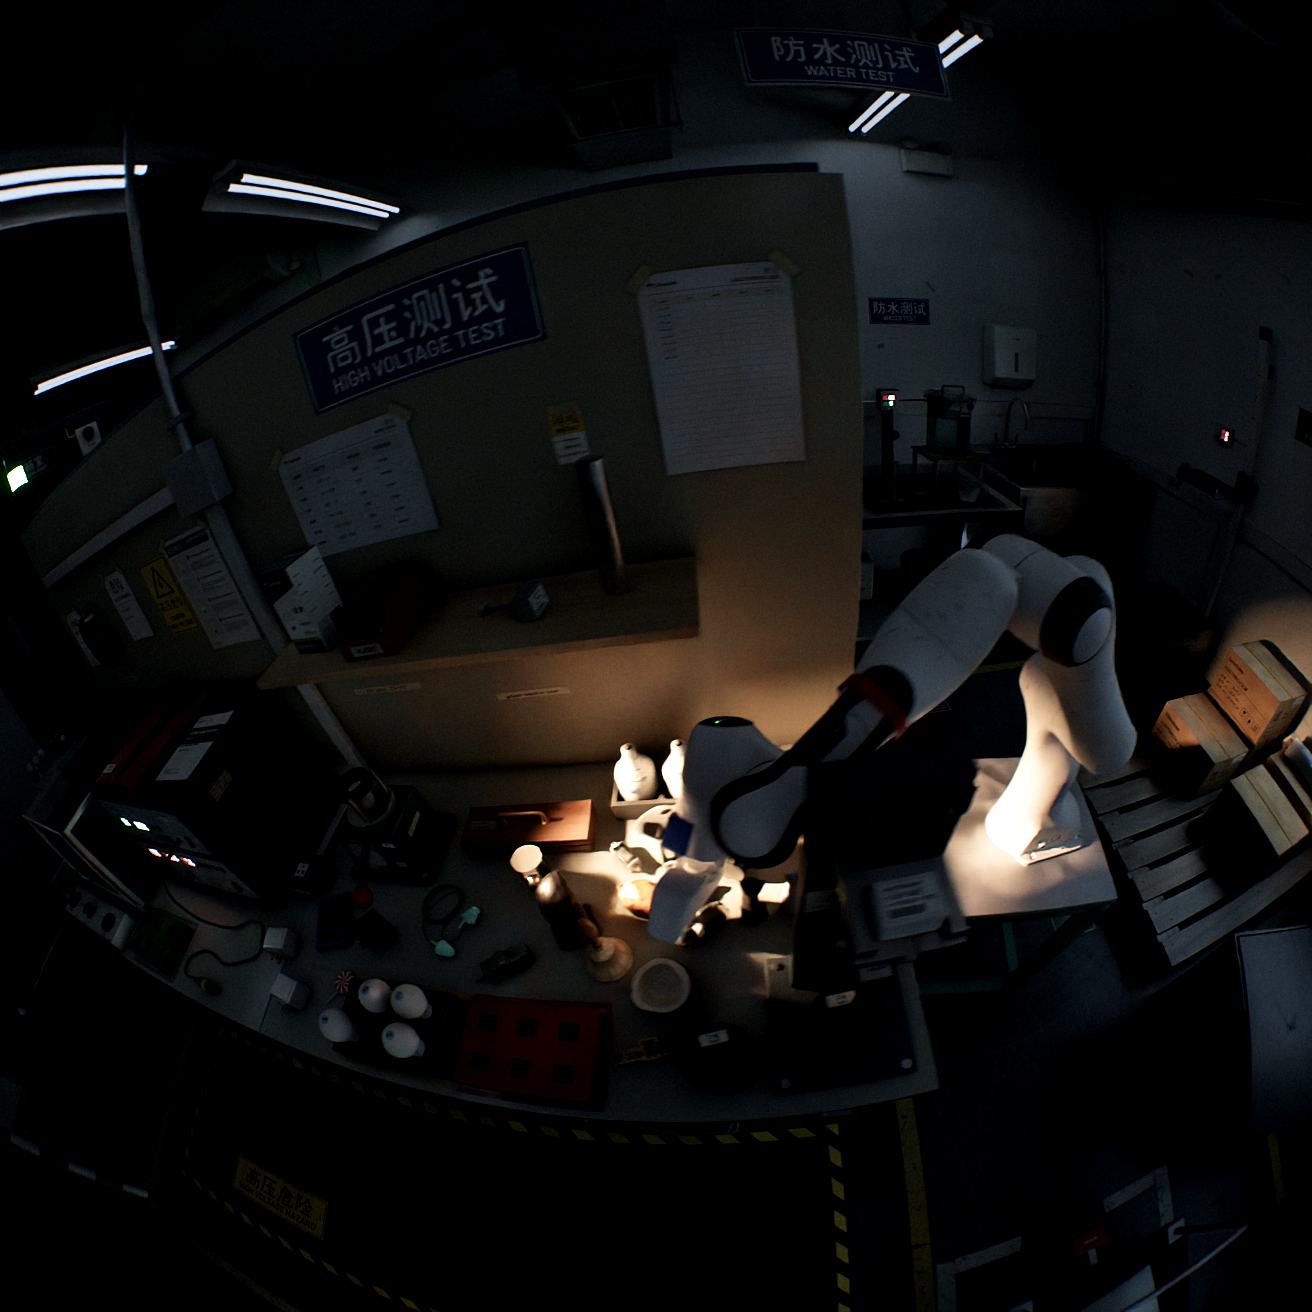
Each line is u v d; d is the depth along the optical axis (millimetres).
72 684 1548
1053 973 1095
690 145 1617
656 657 945
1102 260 1627
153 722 871
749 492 757
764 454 718
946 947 308
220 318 1816
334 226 1714
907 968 644
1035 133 1290
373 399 657
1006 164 1460
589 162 1569
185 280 1672
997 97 1209
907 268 1917
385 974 730
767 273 563
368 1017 626
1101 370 2016
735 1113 515
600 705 1018
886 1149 836
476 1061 586
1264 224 541
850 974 627
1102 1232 331
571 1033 634
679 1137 970
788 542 805
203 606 877
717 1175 863
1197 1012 660
